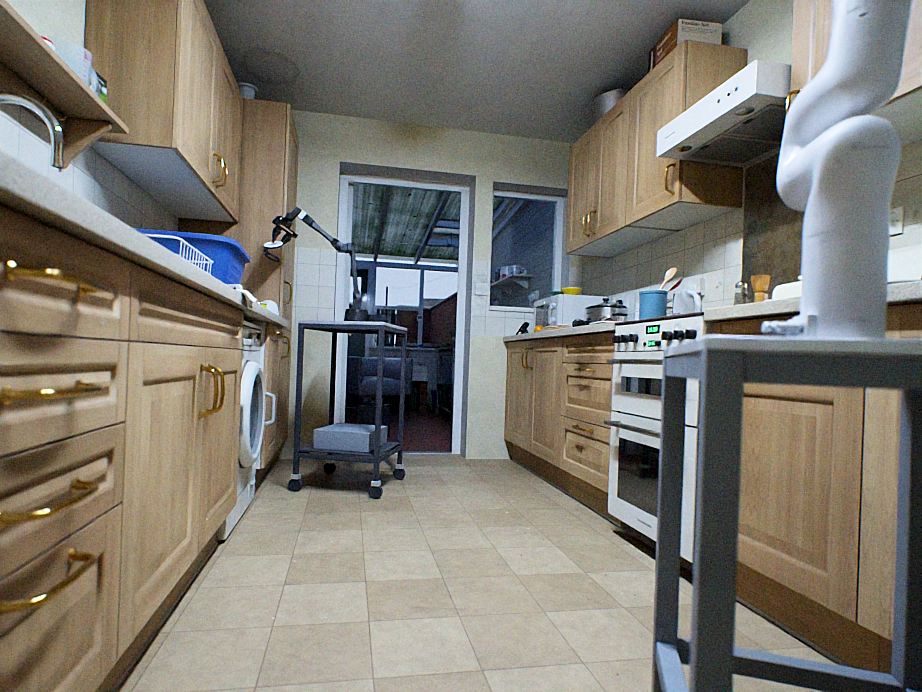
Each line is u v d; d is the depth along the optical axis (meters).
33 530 0.653
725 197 2.303
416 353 7.375
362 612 1.430
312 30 2.639
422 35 2.649
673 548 0.941
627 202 2.679
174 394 1.173
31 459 0.642
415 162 3.656
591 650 1.283
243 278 2.931
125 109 1.840
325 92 3.255
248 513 2.278
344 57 2.867
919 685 0.831
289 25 2.605
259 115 2.940
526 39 2.651
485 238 3.753
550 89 3.125
